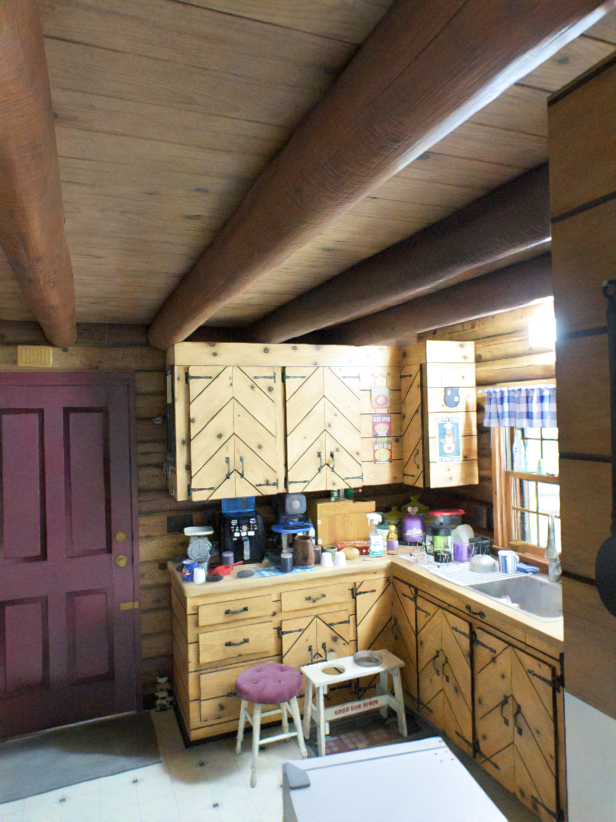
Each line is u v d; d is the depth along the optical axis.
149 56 0.898
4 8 0.605
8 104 0.760
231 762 2.956
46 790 2.763
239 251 1.555
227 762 2.957
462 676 2.803
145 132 1.139
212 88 0.992
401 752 1.605
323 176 1.048
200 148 1.215
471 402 3.618
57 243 1.447
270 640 3.148
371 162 0.954
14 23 0.644
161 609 3.561
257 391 3.403
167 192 1.448
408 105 0.792
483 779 2.770
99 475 3.419
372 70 0.800
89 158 1.247
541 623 2.384
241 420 3.363
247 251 1.522
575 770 2.156
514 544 3.299
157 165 1.291
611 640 0.674
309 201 1.149
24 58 0.709
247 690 2.822
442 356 3.543
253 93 1.010
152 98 1.018
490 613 2.595
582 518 0.710
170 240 1.848
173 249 1.950
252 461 3.383
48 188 1.091
